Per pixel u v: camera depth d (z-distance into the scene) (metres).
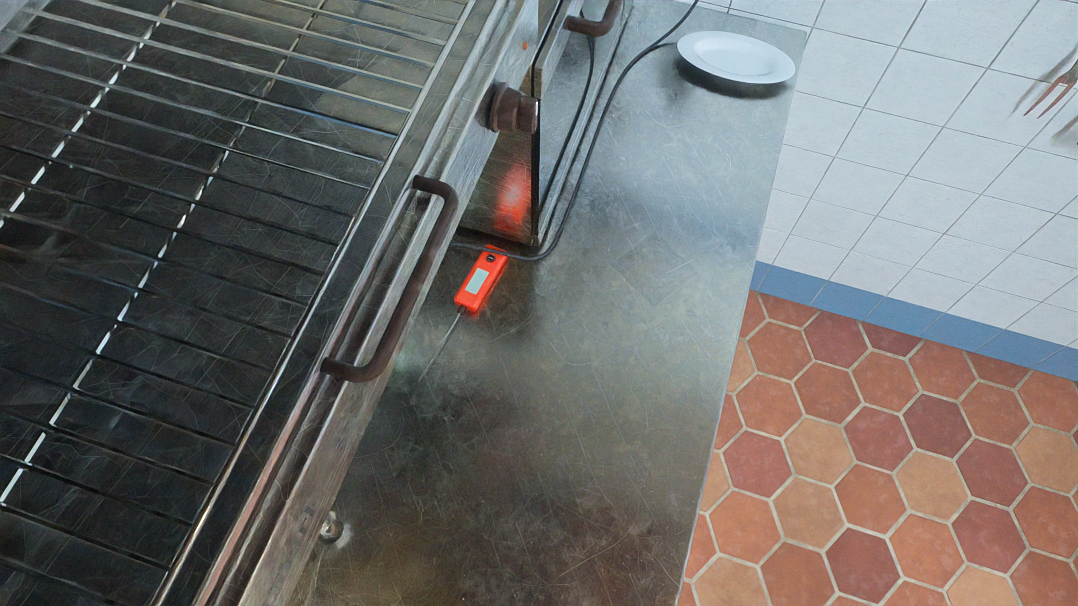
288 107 0.492
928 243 1.681
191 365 0.441
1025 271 1.660
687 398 0.983
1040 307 1.751
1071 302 1.701
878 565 1.754
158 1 0.577
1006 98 1.293
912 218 1.627
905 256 1.746
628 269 1.071
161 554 0.393
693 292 1.055
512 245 1.087
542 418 0.969
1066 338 1.822
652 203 1.123
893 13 1.222
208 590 0.372
